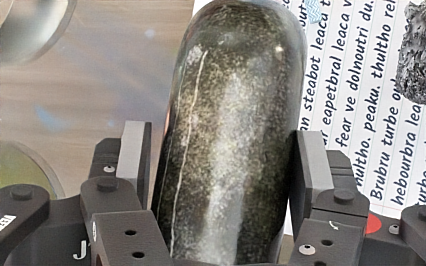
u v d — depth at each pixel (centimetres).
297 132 28.8
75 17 48.0
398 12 41.4
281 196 28.2
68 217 24.7
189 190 27.6
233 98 28.0
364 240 24.7
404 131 41.2
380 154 41.7
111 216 22.8
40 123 49.0
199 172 27.7
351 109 42.2
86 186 25.0
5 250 22.8
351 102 42.2
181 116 28.3
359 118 42.1
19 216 23.6
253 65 28.3
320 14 42.4
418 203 41.0
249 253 27.3
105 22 47.3
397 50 41.4
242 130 27.8
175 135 28.3
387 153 41.5
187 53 29.1
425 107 40.9
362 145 42.0
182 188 27.7
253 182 27.6
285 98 28.5
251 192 27.6
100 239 22.1
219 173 27.6
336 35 42.5
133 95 46.7
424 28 34.9
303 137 28.5
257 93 28.1
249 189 27.6
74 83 48.1
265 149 27.9
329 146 42.6
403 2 41.3
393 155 41.4
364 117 42.0
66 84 48.3
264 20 29.3
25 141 49.3
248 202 27.5
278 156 28.1
